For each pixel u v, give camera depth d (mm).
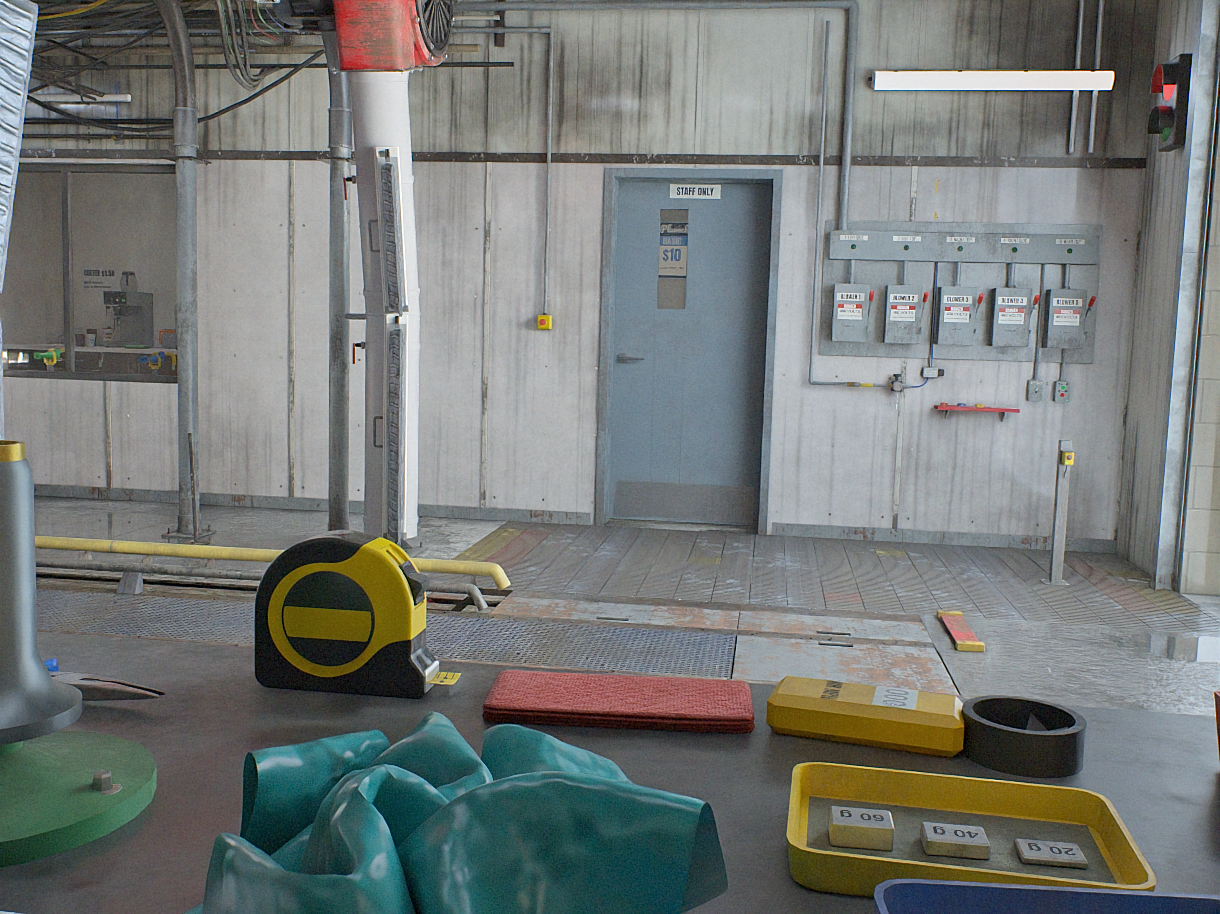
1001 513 6298
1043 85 5951
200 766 623
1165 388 5558
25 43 2508
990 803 585
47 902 472
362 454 6789
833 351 6331
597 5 6275
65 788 547
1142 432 5872
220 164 6732
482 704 741
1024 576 5527
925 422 6310
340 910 328
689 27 6277
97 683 710
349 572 744
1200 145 5106
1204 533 5200
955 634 4284
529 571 5293
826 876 499
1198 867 537
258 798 454
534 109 6439
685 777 628
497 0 6408
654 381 6716
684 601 4784
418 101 6530
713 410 6684
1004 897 408
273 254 6744
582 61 6375
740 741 687
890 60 6144
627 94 6360
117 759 590
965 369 6251
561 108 6417
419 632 762
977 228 6158
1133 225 6055
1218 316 5100
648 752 664
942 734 667
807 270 6316
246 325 6811
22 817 519
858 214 6248
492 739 551
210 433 6912
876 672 3830
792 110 6242
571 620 4407
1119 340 6123
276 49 6463
